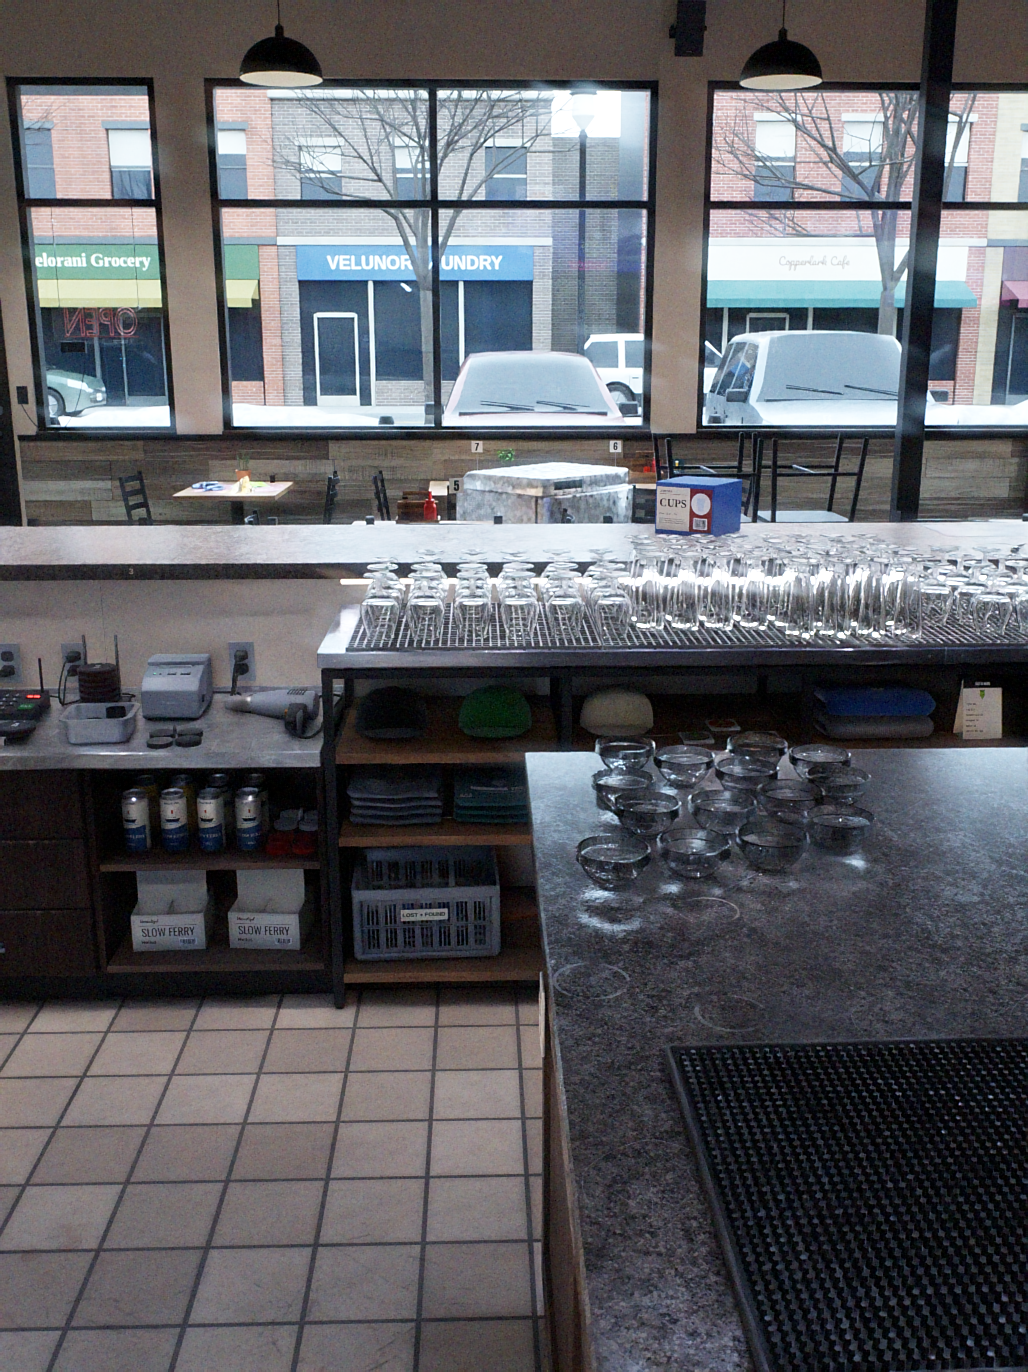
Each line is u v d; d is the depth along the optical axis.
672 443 8.705
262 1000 3.416
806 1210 0.973
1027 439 8.774
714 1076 1.159
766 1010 1.280
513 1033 3.254
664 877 1.595
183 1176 2.700
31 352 8.464
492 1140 2.821
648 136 8.294
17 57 7.991
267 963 3.362
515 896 3.787
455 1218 2.571
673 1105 1.121
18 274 8.310
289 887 3.493
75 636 3.646
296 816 3.588
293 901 3.503
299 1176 2.700
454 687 3.719
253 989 3.442
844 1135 1.068
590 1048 1.211
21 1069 3.094
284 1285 2.389
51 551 3.766
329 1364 2.205
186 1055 3.154
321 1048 3.185
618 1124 1.094
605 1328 0.869
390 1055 3.154
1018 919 1.480
